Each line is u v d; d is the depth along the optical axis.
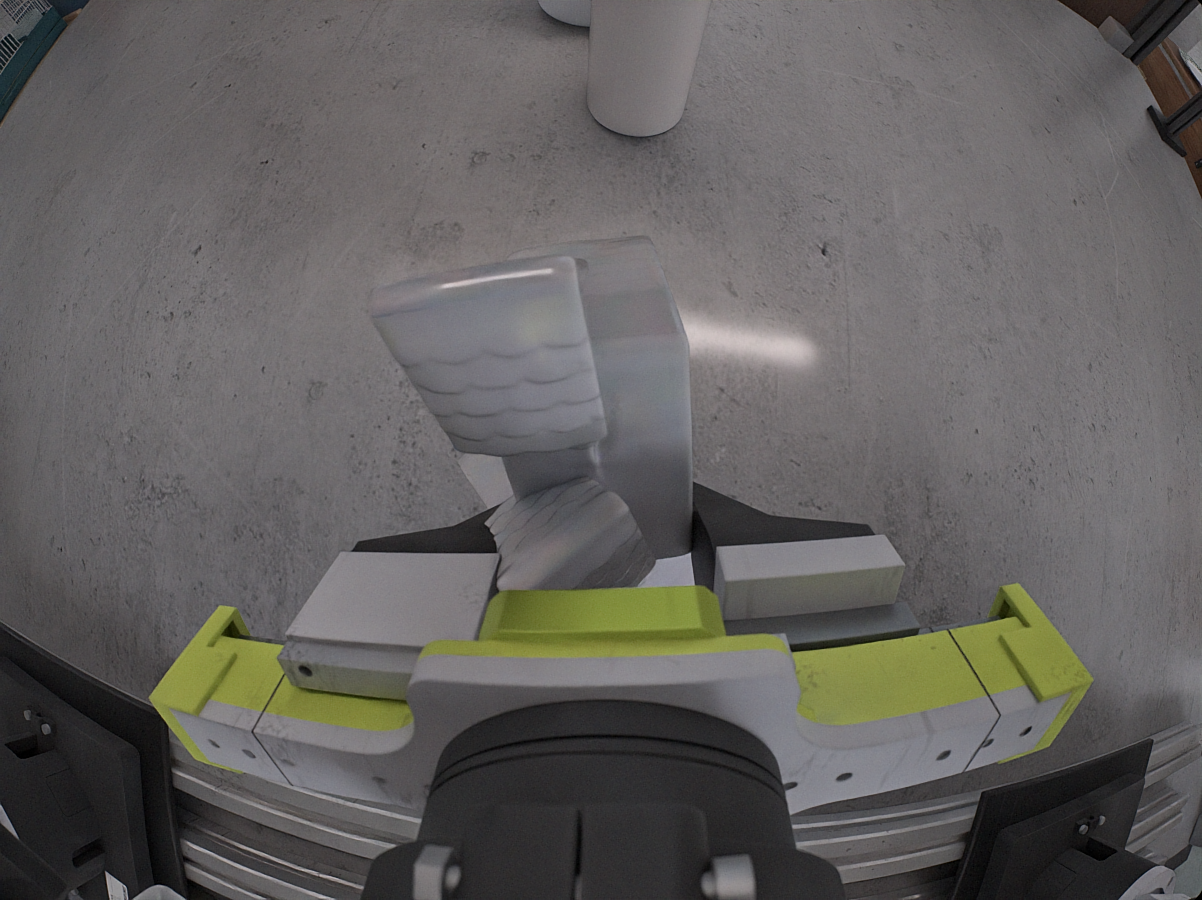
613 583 0.119
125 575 0.232
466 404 0.084
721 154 0.287
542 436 0.094
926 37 0.327
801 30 0.315
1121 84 0.362
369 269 0.266
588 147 0.284
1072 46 0.362
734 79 0.300
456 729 0.070
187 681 0.084
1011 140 0.311
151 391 0.251
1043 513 0.259
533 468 0.121
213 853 0.182
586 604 0.076
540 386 0.082
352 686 0.084
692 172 0.284
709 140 0.289
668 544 0.142
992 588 0.250
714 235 0.277
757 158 0.288
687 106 0.293
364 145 0.281
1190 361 0.290
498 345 0.073
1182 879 0.663
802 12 0.320
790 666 0.066
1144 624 0.248
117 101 0.292
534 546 0.102
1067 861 0.164
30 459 0.239
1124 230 0.307
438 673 0.067
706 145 0.288
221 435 0.248
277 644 0.104
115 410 0.248
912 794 0.229
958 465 0.261
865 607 0.099
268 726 0.079
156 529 0.238
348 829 0.194
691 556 0.151
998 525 0.256
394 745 0.075
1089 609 0.249
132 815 0.166
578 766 0.055
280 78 0.292
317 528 0.243
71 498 0.237
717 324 0.268
